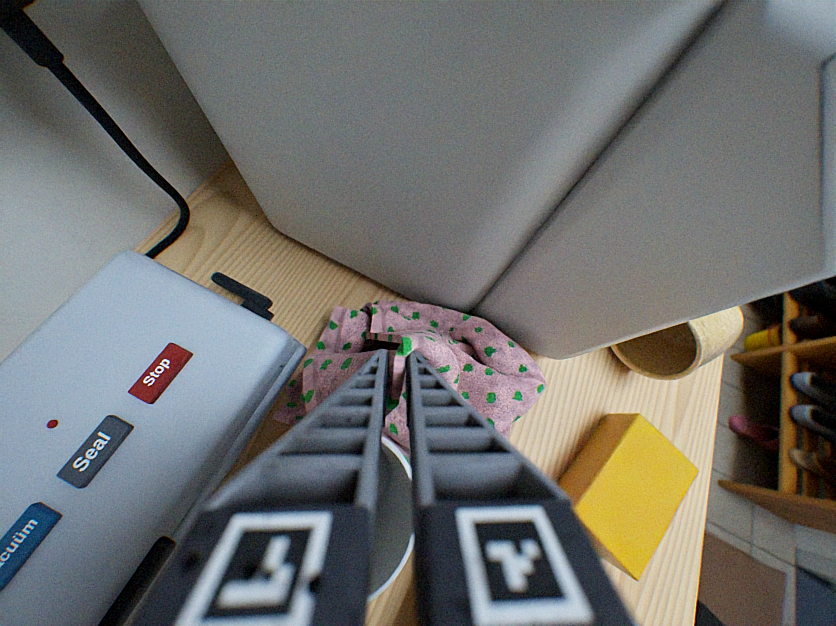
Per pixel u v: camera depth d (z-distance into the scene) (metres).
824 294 1.196
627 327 0.181
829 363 1.144
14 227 0.205
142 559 0.167
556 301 0.192
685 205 0.106
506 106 0.098
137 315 0.195
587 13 0.072
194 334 0.195
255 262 0.295
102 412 0.175
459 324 0.258
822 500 0.901
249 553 0.051
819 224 0.093
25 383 0.175
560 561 0.053
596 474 0.232
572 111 0.093
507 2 0.077
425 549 0.055
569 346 0.235
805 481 1.025
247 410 0.201
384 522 0.192
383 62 0.104
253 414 0.230
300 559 0.051
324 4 0.097
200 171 0.309
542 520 0.060
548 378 0.293
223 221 0.305
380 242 0.216
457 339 0.264
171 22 0.132
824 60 0.067
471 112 0.105
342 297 0.294
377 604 0.220
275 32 0.113
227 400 0.186
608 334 0.197
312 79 0.124
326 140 0.151
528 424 0.276
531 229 0.155
